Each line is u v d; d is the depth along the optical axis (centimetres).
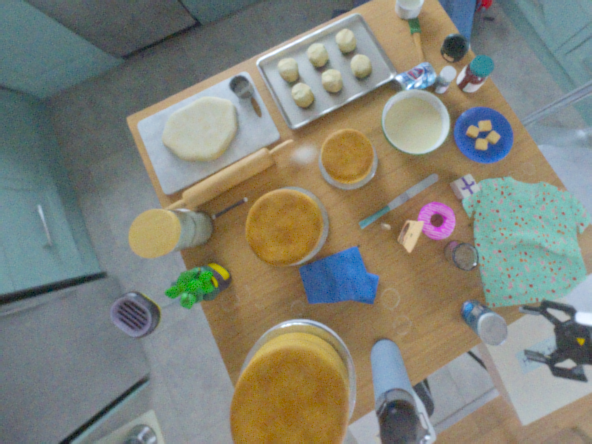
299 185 75.6
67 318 121.3
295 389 52.2
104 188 167.3
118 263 158.9
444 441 141.4
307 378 52.4
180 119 76.1
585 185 140.9
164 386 146.8
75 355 117.3
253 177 76.1
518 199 74.3
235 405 51.4
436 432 141.9
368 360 67.3
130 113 176.4
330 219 73.8
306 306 69.7
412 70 75.2
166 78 181.0
